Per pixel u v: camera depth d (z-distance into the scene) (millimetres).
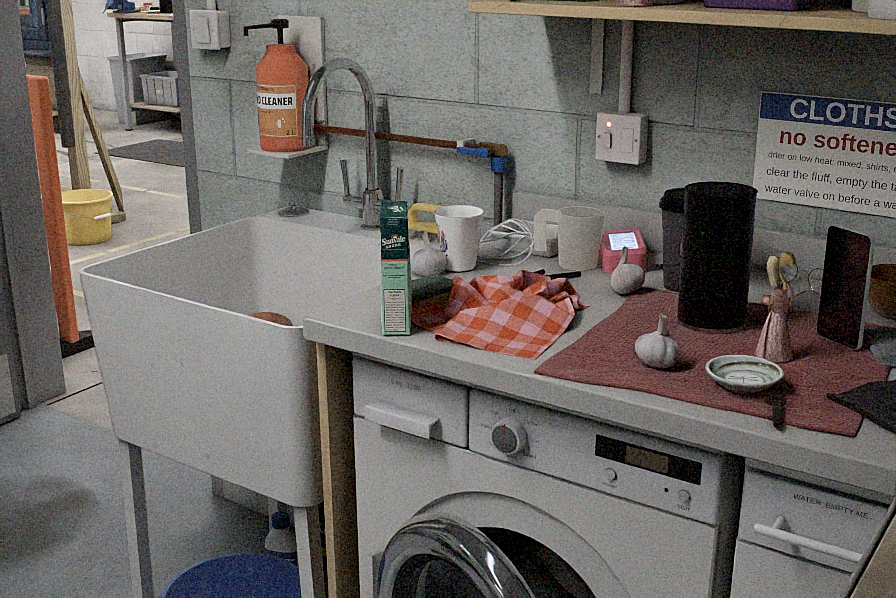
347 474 1734
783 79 1715
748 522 1308
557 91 1956
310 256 2256
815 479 1244
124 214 5622
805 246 1752
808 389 1330
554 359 1424
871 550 276
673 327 1538
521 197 2042
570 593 2051
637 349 1391
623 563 1453
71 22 5131
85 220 5138
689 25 1780
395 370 1594
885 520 289
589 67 1906
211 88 2463
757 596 1333
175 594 2111
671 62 1816
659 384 1345
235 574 2207
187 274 2176
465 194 2137
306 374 1702
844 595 257
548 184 2021
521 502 1537
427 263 1751
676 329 1531
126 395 1979
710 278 1491
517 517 1551
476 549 1431
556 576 2061
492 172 2086
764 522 1295
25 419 3327
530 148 2022
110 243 5219
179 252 2151
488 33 2005
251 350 1728
